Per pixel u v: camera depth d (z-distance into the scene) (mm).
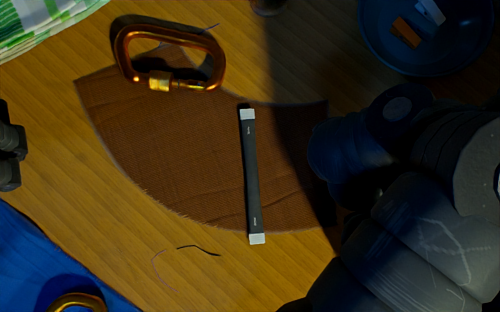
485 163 64
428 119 103
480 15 462
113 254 453
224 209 455
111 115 476
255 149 458
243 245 450
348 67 477
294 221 450
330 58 479
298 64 479
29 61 491
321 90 474
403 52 473
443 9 480
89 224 459
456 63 456
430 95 107
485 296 66
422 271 65
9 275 447
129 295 445
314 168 121
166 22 493
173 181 462
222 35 488
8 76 489
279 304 439
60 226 459
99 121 475
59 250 455
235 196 457
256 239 445
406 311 65
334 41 482
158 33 478
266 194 456
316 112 468
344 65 477
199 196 458
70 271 450
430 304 65
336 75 476
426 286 65
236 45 485
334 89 473
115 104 478
